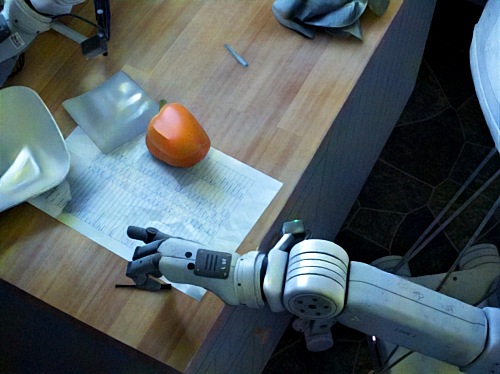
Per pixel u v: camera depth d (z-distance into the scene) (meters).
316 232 1.761
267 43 1.361
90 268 1.132
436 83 2.488
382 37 1.378
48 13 0.969
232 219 1.180
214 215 1.183
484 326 1.025
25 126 1.245
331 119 1.280
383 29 1.386
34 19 0.967
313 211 1.624
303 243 1.001
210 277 1.009
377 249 2.177
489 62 1.096
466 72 2.516
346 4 1.375
